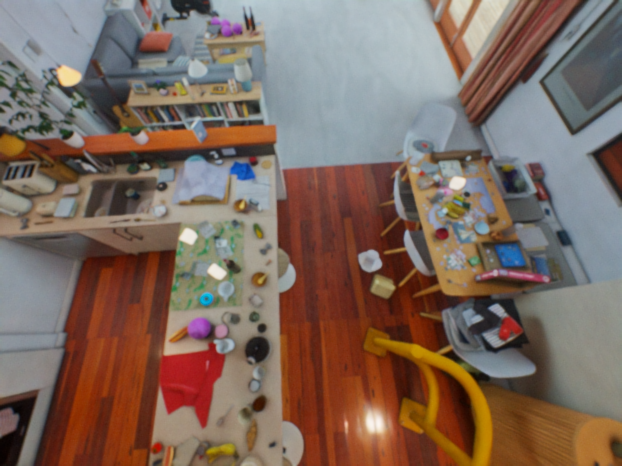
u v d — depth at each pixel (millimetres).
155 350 2543
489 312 1833
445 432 2265
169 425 1563
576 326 1657
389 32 4511
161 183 2233
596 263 2311
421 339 2563
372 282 2754
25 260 2322
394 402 2356
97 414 2339
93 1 3357
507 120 3171
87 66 3183
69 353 2539
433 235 2203
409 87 3968
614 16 2048
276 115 3761
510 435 1728
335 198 3205
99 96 3114
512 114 3092
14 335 2154
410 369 2460
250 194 2198
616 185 2177
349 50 4328
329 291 2756
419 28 4549
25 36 2462
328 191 3246
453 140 3552
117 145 2142
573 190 2462
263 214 2123
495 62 3116
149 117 3164
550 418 1509
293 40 4445
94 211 2292
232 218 2155
